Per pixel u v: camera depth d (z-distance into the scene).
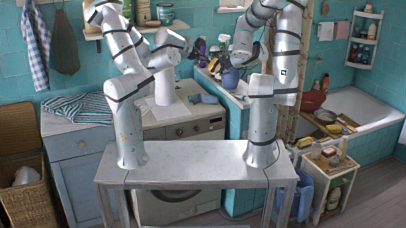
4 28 1.757
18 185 1.787
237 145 1.664
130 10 1.897
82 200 1.999
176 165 1.512
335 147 2.306
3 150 2.003
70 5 1.872
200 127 1.941
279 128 2.060
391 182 2.622
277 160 1.553
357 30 2.932
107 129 1.853
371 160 2.823
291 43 1.290
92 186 1.986
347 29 2.813
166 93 1.957
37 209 1.909
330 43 2.914
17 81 1.926
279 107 1.995
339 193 2.242
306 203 1.989
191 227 1.911
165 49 1.562
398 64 2.742
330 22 2.710
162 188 1.437
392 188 2.553
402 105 2.782
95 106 1.966
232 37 2.454
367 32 2.973
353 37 2.940
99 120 1.817
